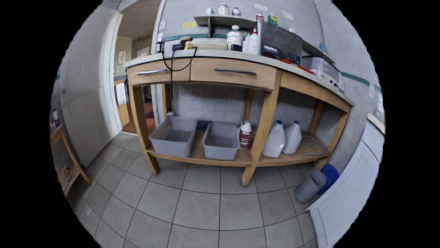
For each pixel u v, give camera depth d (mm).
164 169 882
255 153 637
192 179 833
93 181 431
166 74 428
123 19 820
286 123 1096
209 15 511
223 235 420
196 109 1070
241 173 926
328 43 483
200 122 1028
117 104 1257
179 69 420
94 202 262
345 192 171
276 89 458
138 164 859
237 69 415
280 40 425
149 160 713
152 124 1630
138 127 583
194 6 575
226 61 401
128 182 641
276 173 906
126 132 1314
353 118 390
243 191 750
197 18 548
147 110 2208
